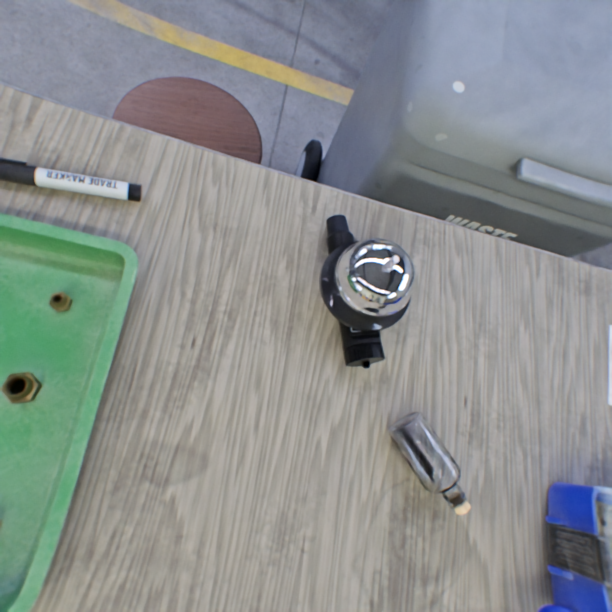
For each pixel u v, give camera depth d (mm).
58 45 1381
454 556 451
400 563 435
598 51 589
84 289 425
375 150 721
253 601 394
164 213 471
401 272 420
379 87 793
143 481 397
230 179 502
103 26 1441
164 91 917
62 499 348
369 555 430
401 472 460
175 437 413
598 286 603
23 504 367
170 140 496
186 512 399
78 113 477
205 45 1526
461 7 564
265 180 514
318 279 497
